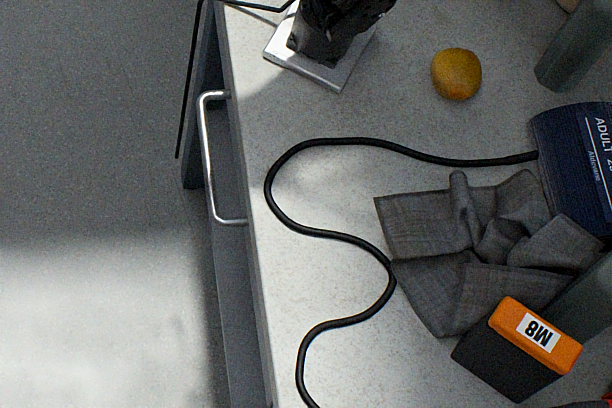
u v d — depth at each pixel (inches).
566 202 39.90
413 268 40.30
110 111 80.89
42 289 75.08
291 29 43.63
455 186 40.68
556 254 38.16
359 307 39.73
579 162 40.08
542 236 38.96
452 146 42.49
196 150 72.00
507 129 42.82
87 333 73.81
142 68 82.44
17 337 73.64
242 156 42.67
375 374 38.70
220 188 64.71
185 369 72.84
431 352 39.05
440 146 42.48
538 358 34.56
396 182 41.82
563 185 40.14
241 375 60.03
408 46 44.36
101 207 77.67
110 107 81.03
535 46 44.42
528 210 39.71
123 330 73.92
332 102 43.25
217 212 45.81
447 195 41.53
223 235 63.46
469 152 42.39
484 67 43.98
